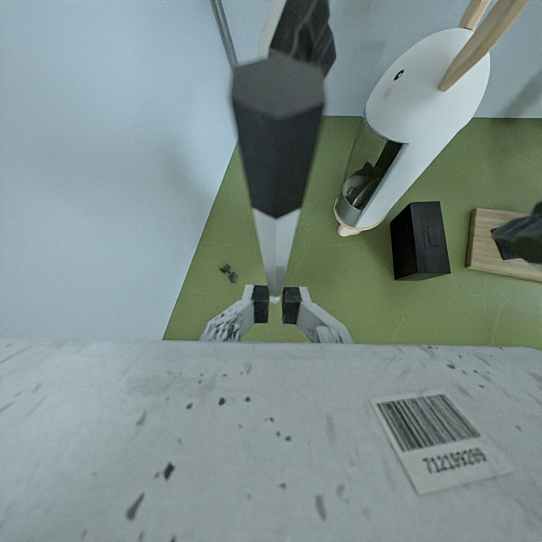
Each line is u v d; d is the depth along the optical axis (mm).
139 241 340
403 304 373
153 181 337
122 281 328
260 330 418
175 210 403
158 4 276
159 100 312
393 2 313
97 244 277
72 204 239
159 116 319
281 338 405
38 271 224
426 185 419
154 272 389
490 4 291
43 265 227
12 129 183
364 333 375
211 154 469
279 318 416
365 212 322
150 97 297
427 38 158
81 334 286
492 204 383
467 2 294
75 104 220
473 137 423
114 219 291
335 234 435
